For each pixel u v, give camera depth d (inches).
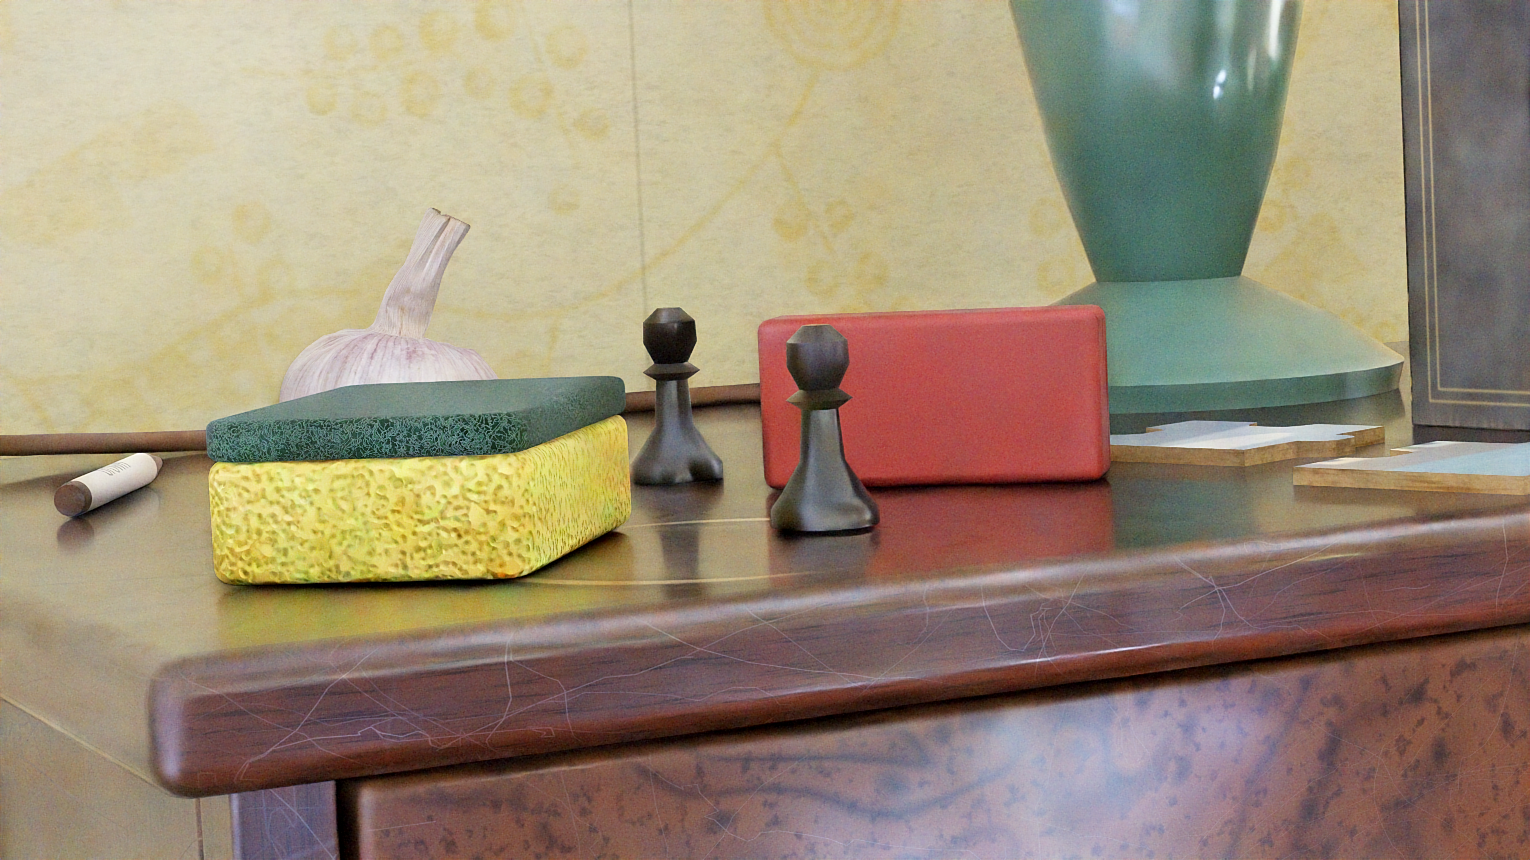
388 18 41.40
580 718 22.99
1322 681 26.58
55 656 24.04
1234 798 26.27
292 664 22.11
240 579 25.14
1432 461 28.86
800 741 24.55
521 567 24.82
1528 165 32.39
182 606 24.40
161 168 40.24
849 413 30.28
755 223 43.77
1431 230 33.47
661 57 43.05
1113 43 37.73
